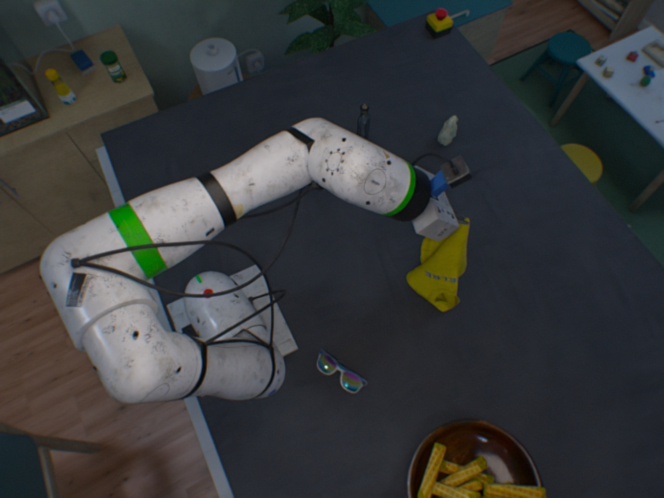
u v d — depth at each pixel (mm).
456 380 1262
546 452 1185
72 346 2220
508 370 1273
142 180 1533
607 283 1378
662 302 1353
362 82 1709
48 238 2263
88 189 2144
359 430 1209
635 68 2333
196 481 1976
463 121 1633
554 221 1466
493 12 2594
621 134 2734
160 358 672
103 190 2195
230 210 808
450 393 1248
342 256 1417
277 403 1238
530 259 1411
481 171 1545
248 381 927
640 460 1176
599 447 1190
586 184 1524
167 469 1996
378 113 1648
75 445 1844
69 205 2163
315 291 1370
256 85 1704
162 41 2231
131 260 737
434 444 1151
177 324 1317
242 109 1657
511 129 1618
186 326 1245
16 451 1413
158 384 669
